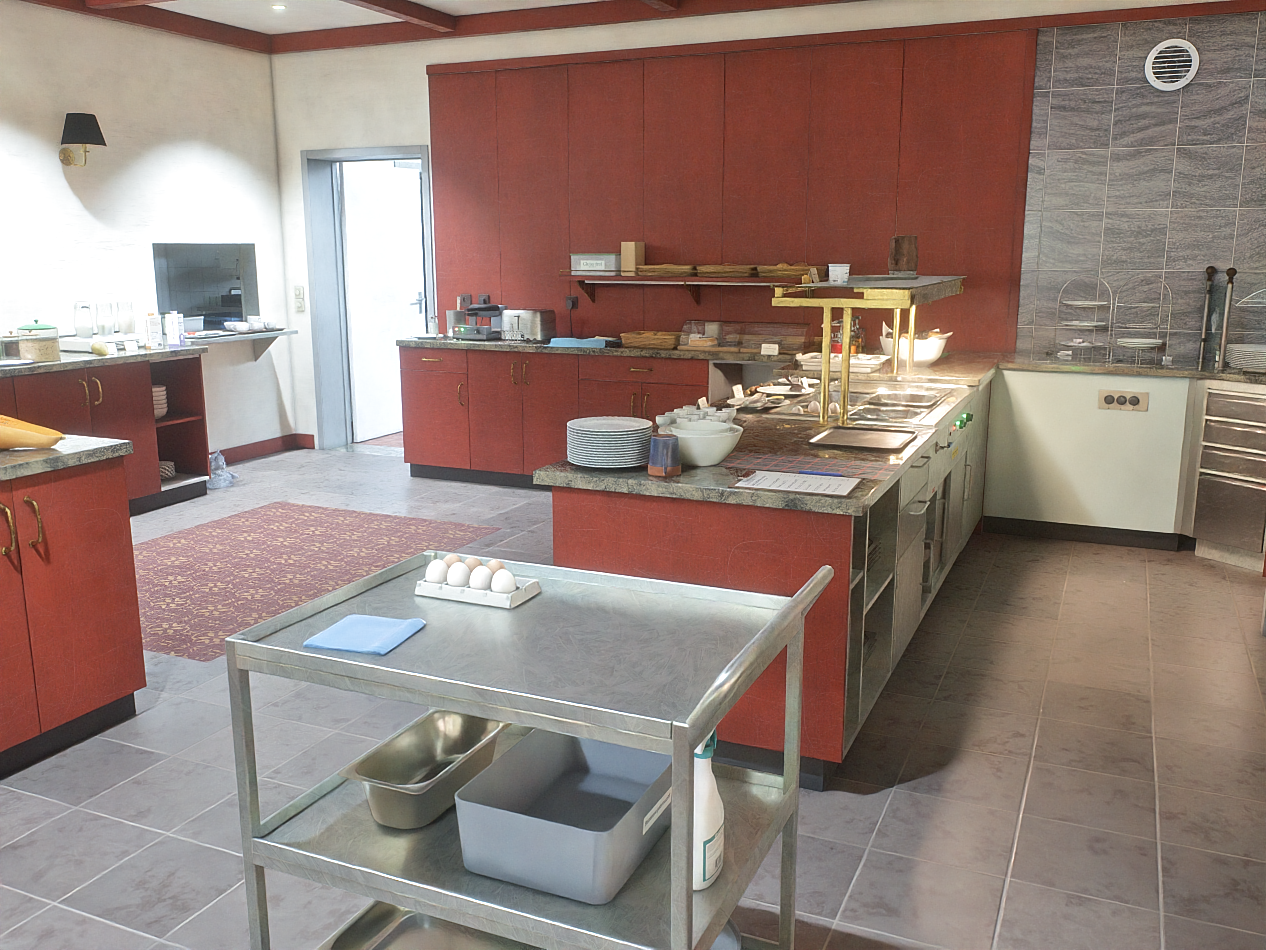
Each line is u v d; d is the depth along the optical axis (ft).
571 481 10.122
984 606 14.983
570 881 5.481
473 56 22.871
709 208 21.401
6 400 17.519
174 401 21.658
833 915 8.098
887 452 11.124
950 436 14.183
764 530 9.499
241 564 17.016
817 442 11.618
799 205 20.669
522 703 5.028
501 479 22.507
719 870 5.715
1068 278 18.996
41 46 19.793
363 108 24.214
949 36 19.044
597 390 20.993
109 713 11.309
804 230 20.719
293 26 23.681
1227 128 17.613
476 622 6.214
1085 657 13.132
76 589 10.592
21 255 19.773
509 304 23.638
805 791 9.932
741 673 4.680
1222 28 17.385
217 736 11.065
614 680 5.384
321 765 10.445
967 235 19.541
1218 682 12.378
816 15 19.890
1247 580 16.116
